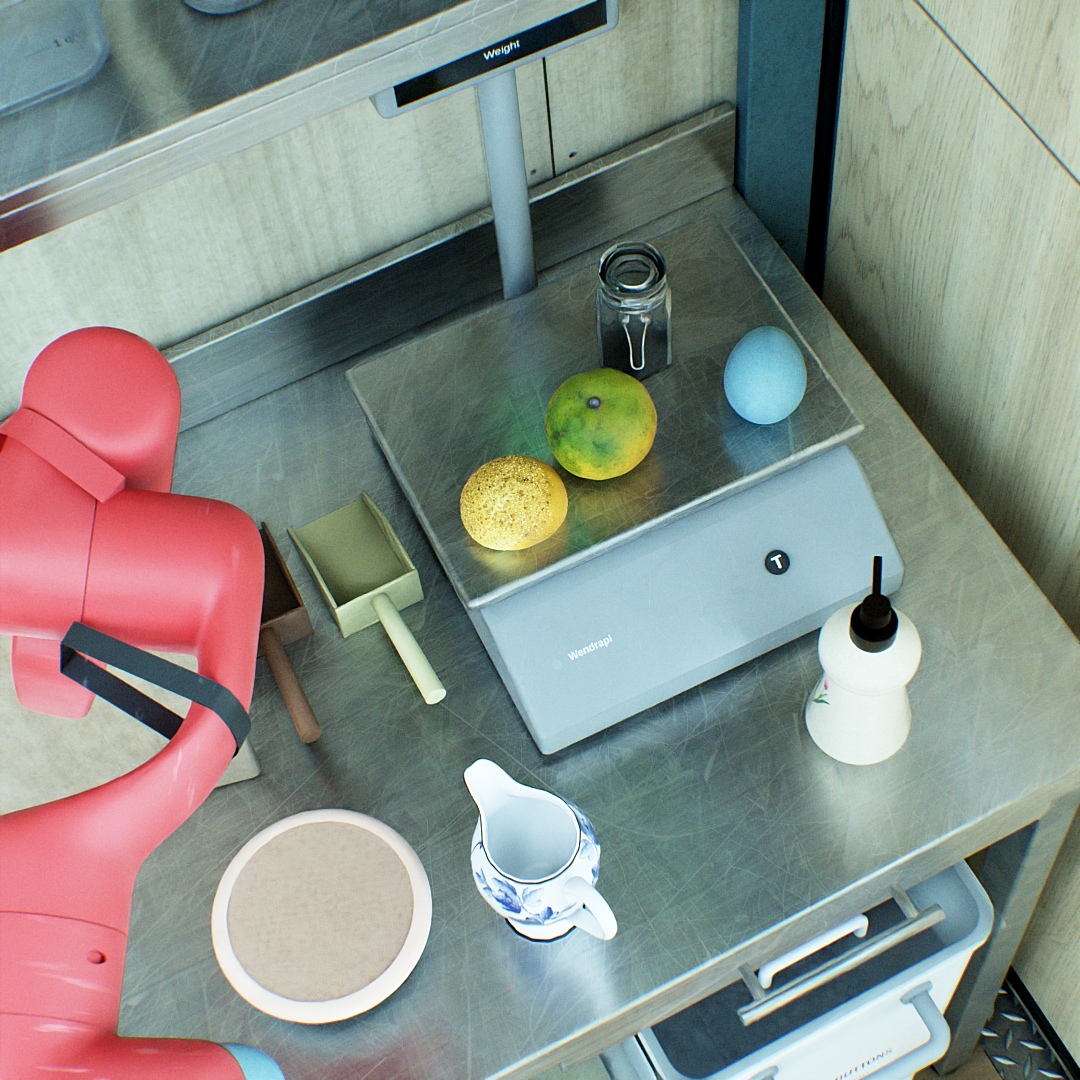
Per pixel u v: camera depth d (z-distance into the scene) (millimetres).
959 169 1455
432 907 1339
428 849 1361
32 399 902
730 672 1416
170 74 990
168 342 1498
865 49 1513
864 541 1400
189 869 1367
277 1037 1300
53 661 1013
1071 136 1289
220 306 1494
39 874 812
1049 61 1274
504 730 1405
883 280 1671
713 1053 1718
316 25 1001
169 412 915
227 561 887
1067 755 1363
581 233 1607
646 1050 1552
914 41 1433
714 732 1392
